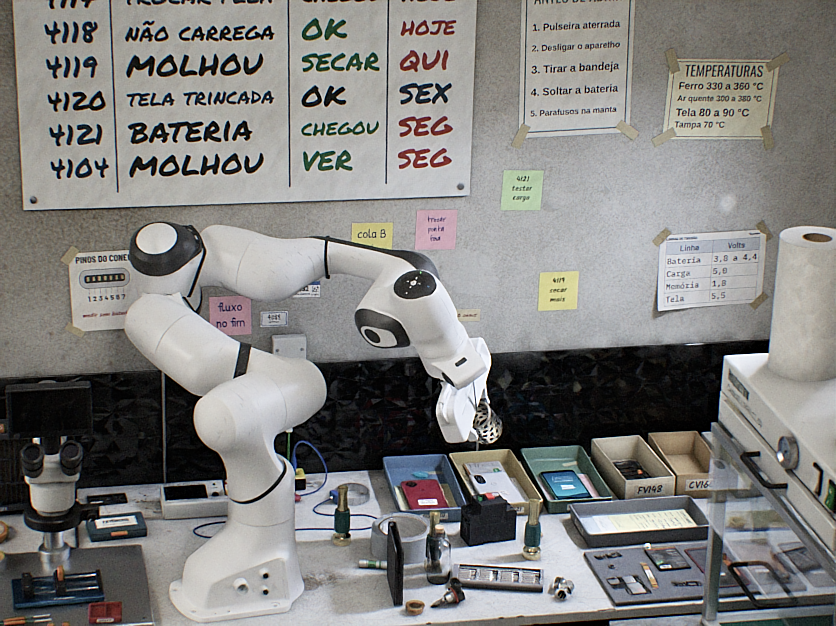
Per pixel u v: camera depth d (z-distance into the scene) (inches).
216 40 135.66
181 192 138.95
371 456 149.11
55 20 133.08
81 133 136.10
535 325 148.23
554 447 151.29
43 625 125.70
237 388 124.24
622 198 145.98
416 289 126.79
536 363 149.03
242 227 141.00
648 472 149.97
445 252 144.73
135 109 136.24
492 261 145.71
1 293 139.25
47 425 124.63
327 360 145.90
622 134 144.20
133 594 129.67
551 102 142.22
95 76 134.91
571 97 142.39
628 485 144.18
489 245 145.22
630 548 137.87
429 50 138.86
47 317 140.52
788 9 143.34
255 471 126.14
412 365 147.11
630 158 144.99
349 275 143.88
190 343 127.94
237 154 138.77
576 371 149.97
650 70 142.89
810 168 148.12
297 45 136.89
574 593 132.27
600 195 145.55
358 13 136.94
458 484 147.43
